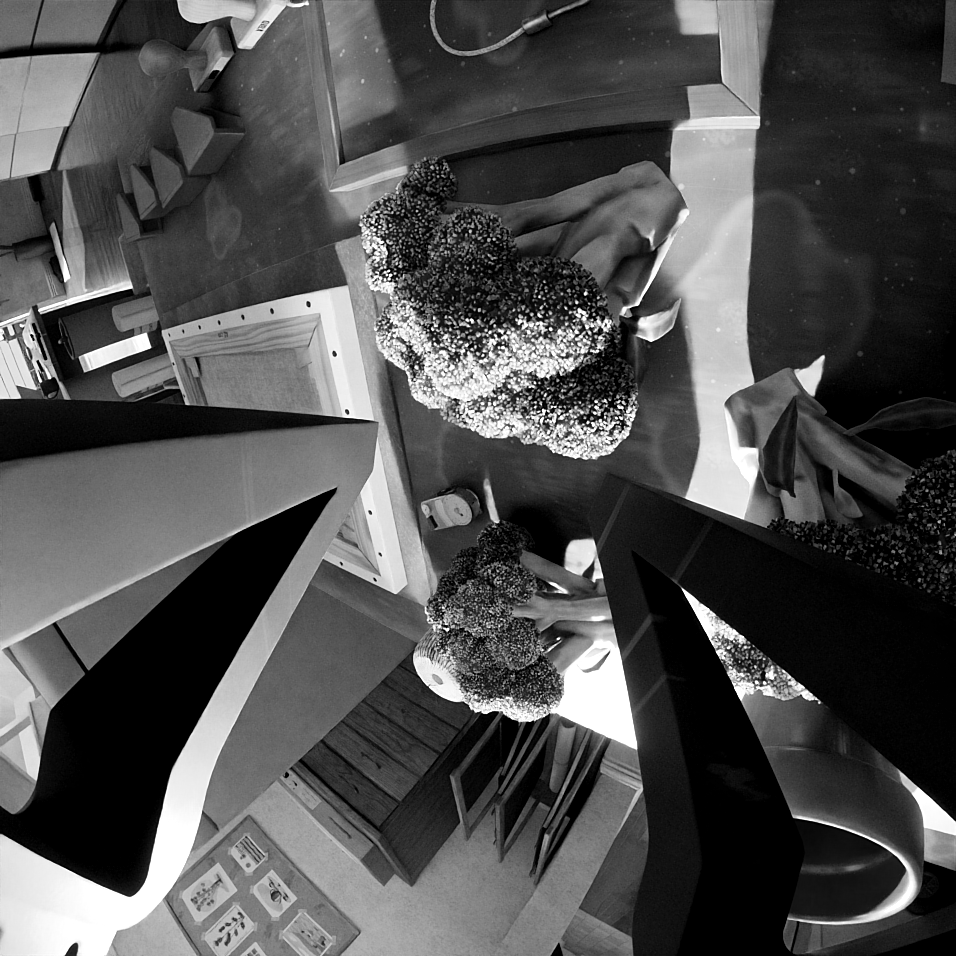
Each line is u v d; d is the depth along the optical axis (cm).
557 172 18.7
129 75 139.0
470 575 28.0
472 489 34.5
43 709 274.1
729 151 13.4
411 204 13.9
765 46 9.9
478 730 170.4
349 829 141.2
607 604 25.4
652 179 13.8
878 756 14.1
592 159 17.3
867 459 11.3
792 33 8.9
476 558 27.3
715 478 21.6
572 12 12.5
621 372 15.4
